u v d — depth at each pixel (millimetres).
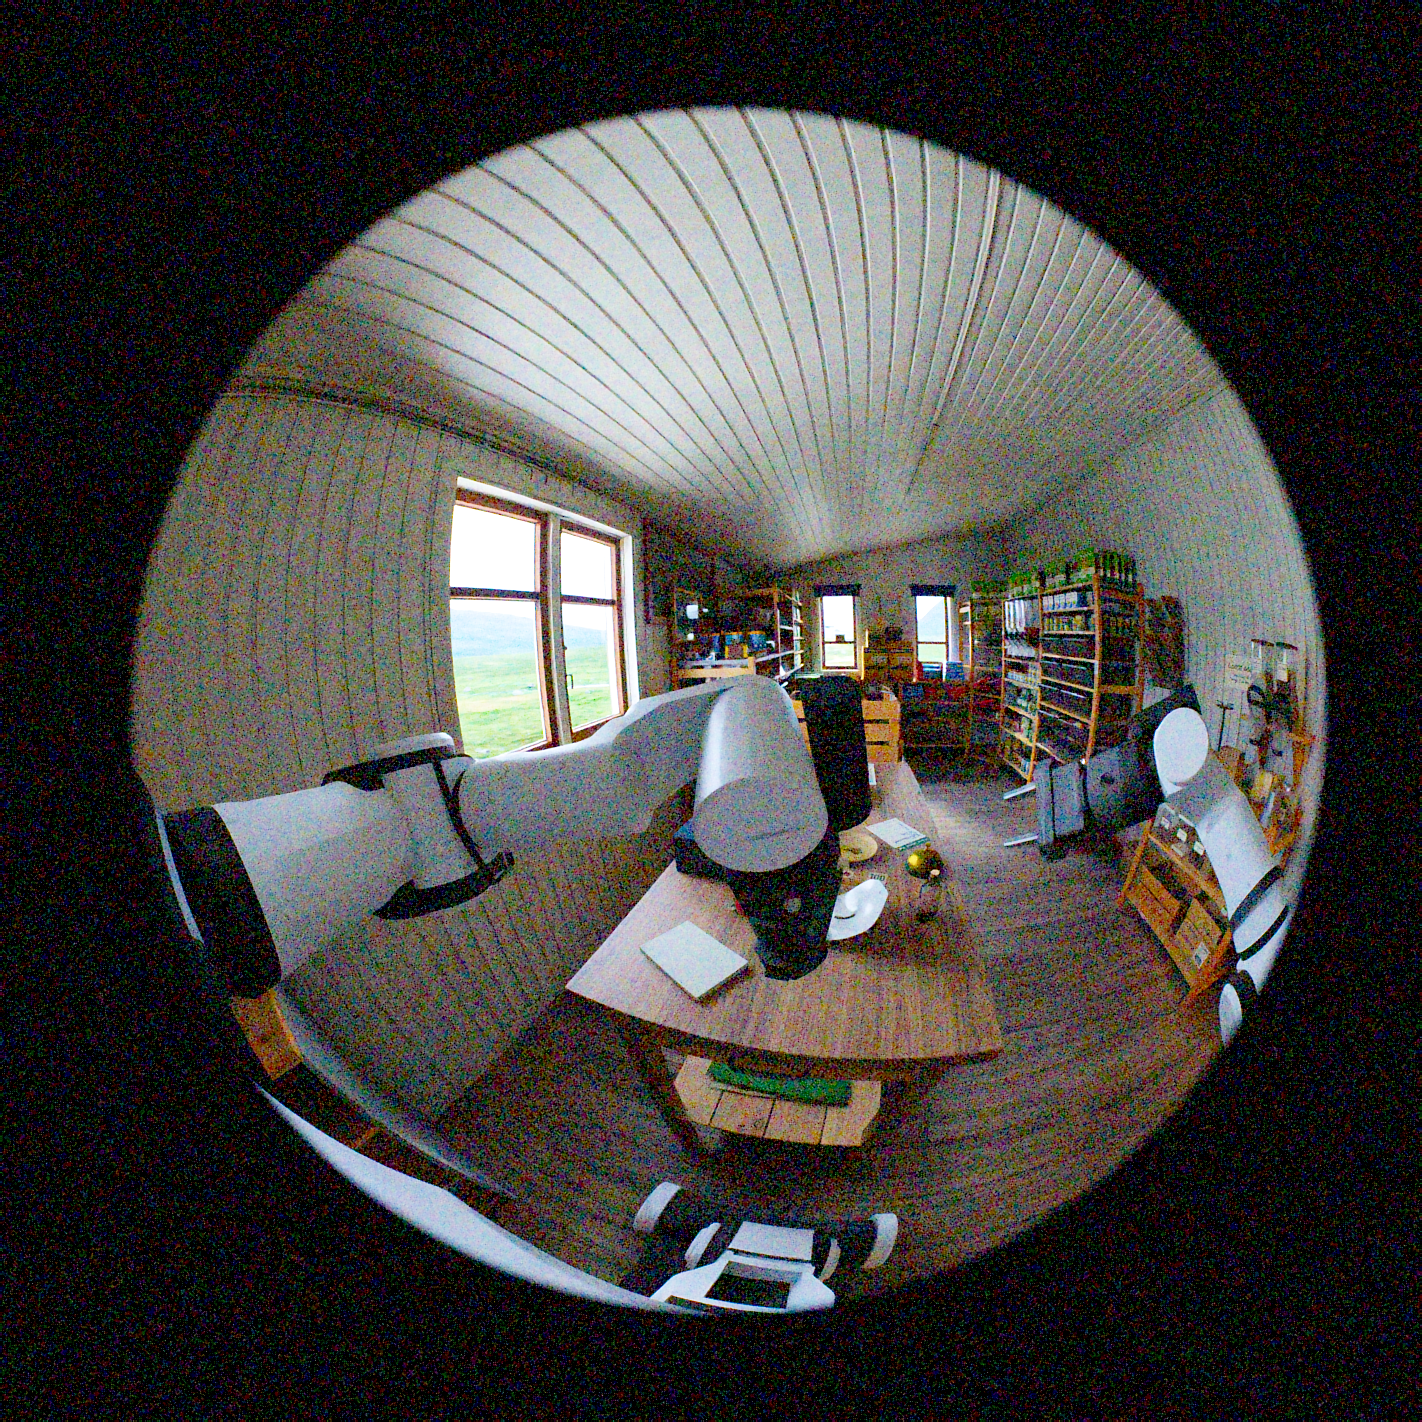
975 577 3789
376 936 545
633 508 1796
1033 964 1010
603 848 1609
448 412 664
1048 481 1881
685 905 664
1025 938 1178
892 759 1401
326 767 509
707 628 2880
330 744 521
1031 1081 490
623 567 1829
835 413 1267
